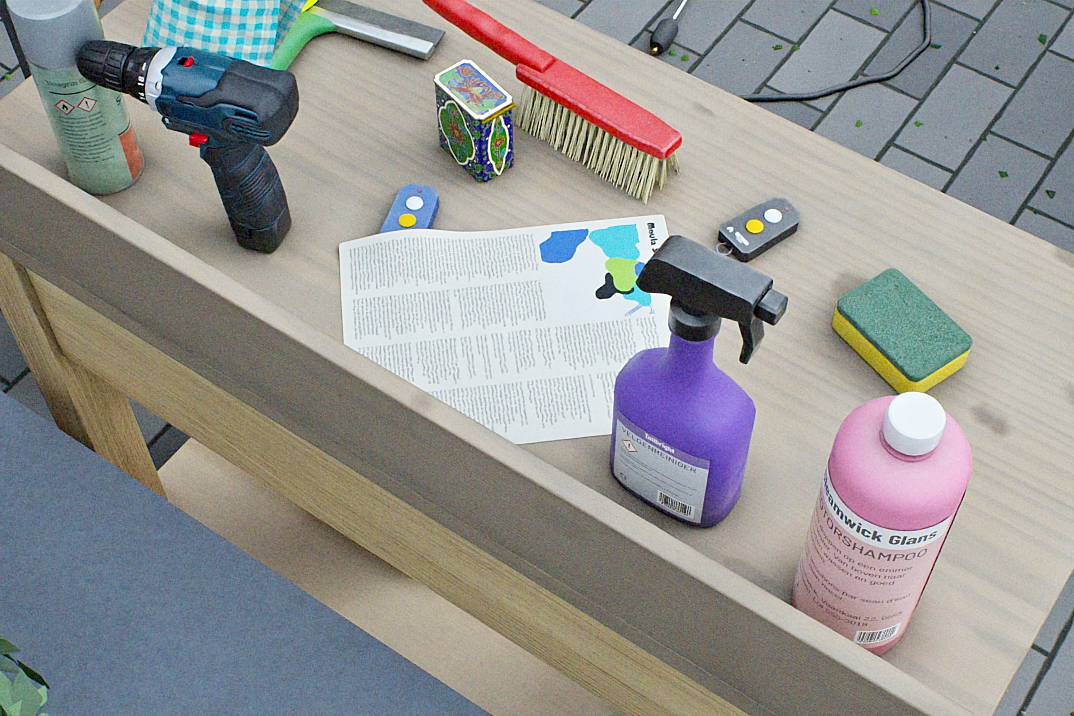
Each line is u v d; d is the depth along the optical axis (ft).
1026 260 4.236
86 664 4.668
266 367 3.822
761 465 3.864
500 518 3.626
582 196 4.376
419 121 4.547
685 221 4.322
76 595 4.800
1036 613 3.628
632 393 3.507
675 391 3.429
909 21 8.595
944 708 3.076
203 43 3.937
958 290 4.177
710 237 4.288
